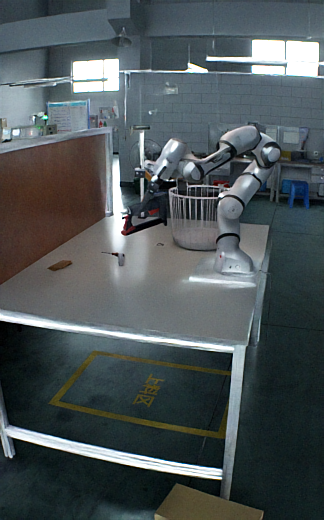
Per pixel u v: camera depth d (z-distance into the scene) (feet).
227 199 7.060
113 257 8.502
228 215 7.063
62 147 8.860
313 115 27.533
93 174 10.489
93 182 10.537
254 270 7.615
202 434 8.300
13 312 6.304
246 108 28.655
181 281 7.373
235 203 6.994
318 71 27.236
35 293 6.899
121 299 6.707
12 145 6.930
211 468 6.476
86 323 6.028
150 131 30.998
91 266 8.043
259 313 6.264
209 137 29.836
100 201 11.059
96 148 10.496
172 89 29.439
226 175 28.488
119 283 7.294
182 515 5.486
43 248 8.541
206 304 6.538
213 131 29.667
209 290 7.020
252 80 27.940
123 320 6.063
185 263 8.184
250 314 6.216
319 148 27.994
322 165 26.467
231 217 7.082
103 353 11.155
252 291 6.973
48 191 8.513
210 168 6.456
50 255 8.628
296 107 27.690
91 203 10.546
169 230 10.257
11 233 7.417
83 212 10.164
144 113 30.701
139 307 6.448
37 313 6.237
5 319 6.428
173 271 7.803
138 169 6.619
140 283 7.295
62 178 9.014
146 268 7.944
